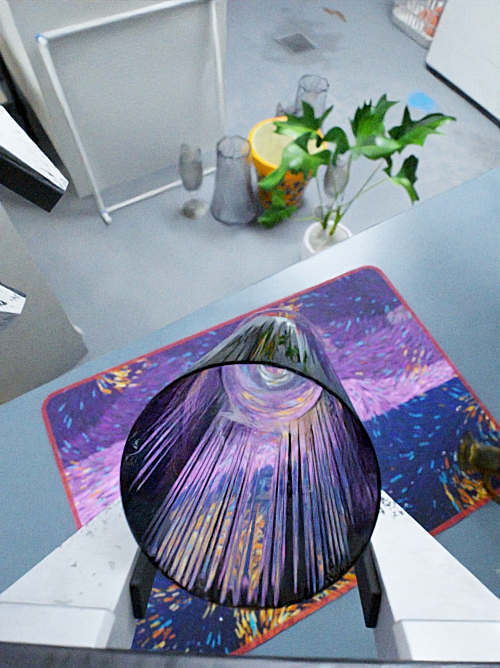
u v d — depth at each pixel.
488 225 0.553
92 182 1.458
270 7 2.300
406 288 0.500
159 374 0.434
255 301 0.481
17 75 1.601
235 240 1.543
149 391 0.425
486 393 0.444
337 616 0.347
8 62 1.686
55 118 1.320
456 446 0.415
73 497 0.376
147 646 0.329
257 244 1.540
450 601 0.078
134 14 1.196
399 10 2.204
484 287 0.507
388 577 0.083
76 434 0.402
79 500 0.375
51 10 1.096
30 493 0.377
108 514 0.099
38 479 0.383
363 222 1.615
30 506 0.372
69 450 0.395
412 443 0.415
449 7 1.852
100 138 1.388
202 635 0.335
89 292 1.412
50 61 1.167
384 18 2.313
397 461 0.406
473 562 0.370
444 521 0.383
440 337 0.472
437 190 1.715
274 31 2.189
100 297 1.406
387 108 1.097
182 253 1.504
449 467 0.406
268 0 2.334
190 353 0.446
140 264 1.474
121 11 1.186
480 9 1.747
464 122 1.928
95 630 0.070
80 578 0.082
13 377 1.115
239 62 2.046
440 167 1.779
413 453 0.410
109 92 1.348
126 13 1.187
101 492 0.380
